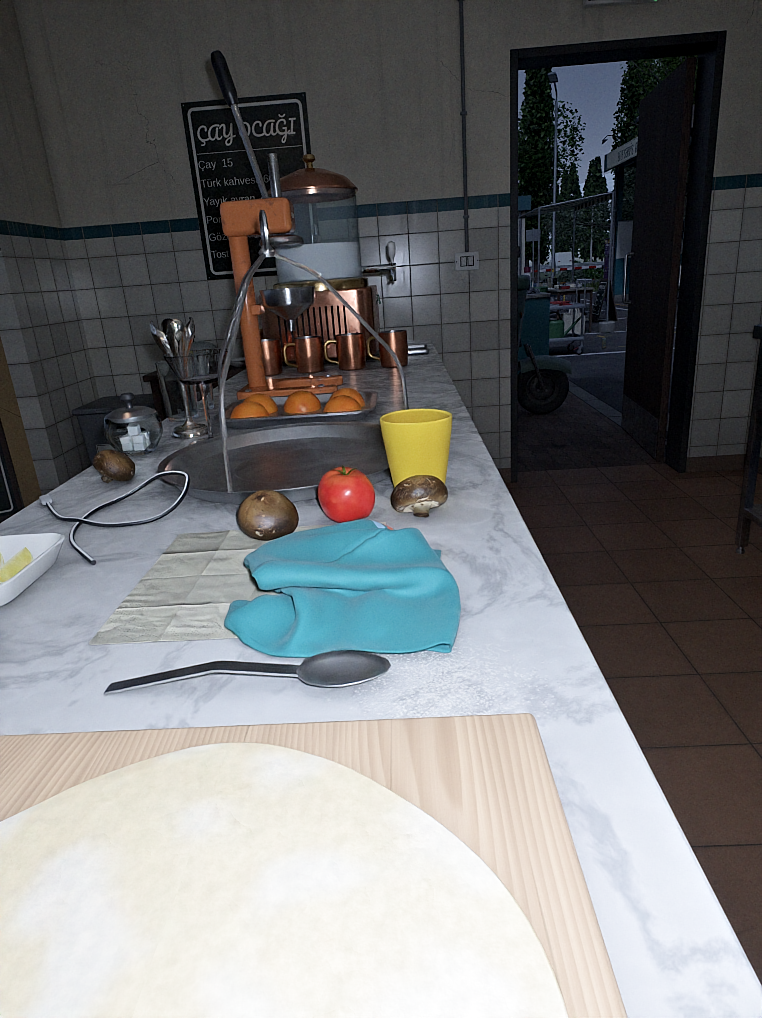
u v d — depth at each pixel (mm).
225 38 3008
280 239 1378
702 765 1571
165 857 279
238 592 555
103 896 264
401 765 326
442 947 233
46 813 308
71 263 3359
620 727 364
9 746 361
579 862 268
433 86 3054
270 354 1814
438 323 3419
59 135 3160
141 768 333
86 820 302
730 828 1395
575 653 436
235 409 1209
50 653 483
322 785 313
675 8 2930
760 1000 228
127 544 682
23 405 3008
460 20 2949
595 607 2318
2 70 2864
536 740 336
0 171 2807
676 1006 228
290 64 3037
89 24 3002
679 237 3435
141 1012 220
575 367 7526
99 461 879
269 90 3075
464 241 3280
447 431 732
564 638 454
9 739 366
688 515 3067
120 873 274
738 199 3187
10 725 405
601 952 231
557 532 2983
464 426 1084
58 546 625
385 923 244
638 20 2948
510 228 3256
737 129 3085
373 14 2964
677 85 3312
